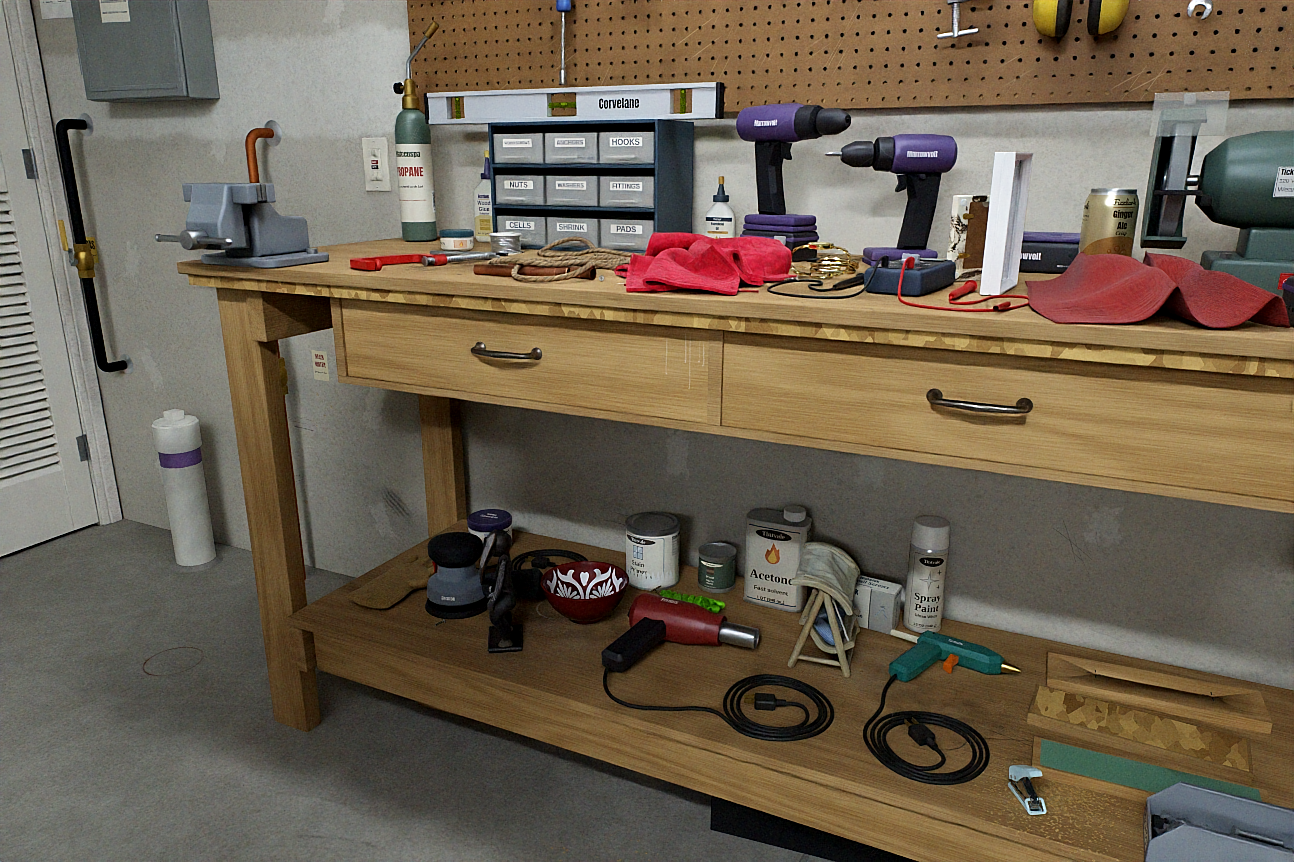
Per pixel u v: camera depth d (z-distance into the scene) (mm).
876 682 1453
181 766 1660
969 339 979
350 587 1777
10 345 2458
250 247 1423
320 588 2349
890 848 1241
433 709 1832
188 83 2100
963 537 1655
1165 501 1490
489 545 1485
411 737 1743
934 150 1375
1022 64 1396
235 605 2260
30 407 2530
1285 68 1256
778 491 1796
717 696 1415
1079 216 1438
